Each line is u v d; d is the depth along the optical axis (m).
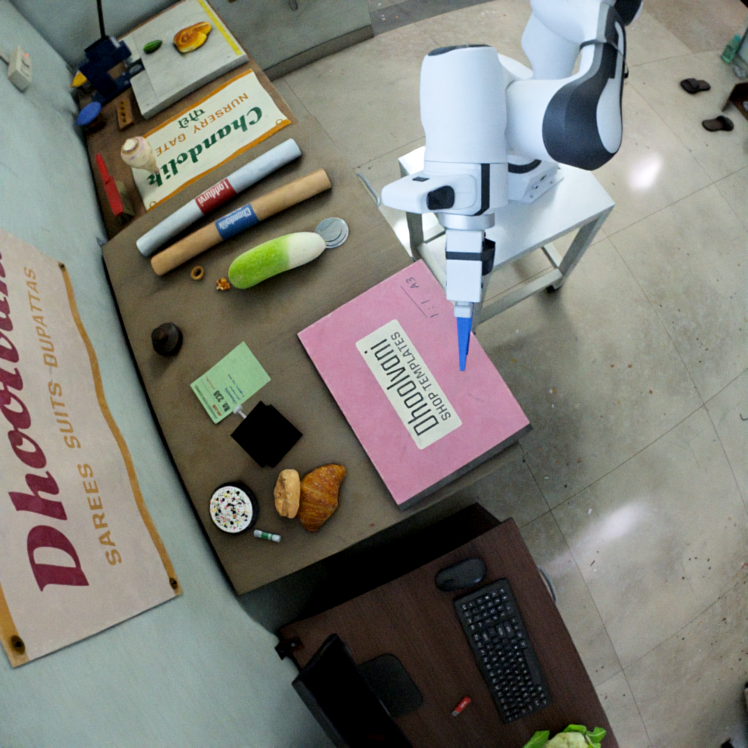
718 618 1.480
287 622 1.125
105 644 0.532
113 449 0.797
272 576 0.936
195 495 0.982
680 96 1.818
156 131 1.248
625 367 1.706
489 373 0.914
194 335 1.033
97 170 1.266
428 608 0.988
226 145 1.194
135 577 0.676
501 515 1.704
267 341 1.006
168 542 0.844
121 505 0.747
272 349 1.001
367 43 2.100
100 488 0.704
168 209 1.097
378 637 0.993
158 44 1.265
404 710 0.945
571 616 1.603
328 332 0.970
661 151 1.796
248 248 1.044
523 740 0.900
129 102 1.281
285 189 1.002
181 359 1.030
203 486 0.983
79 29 1.260
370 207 1.017
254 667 0.856
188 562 0.872
